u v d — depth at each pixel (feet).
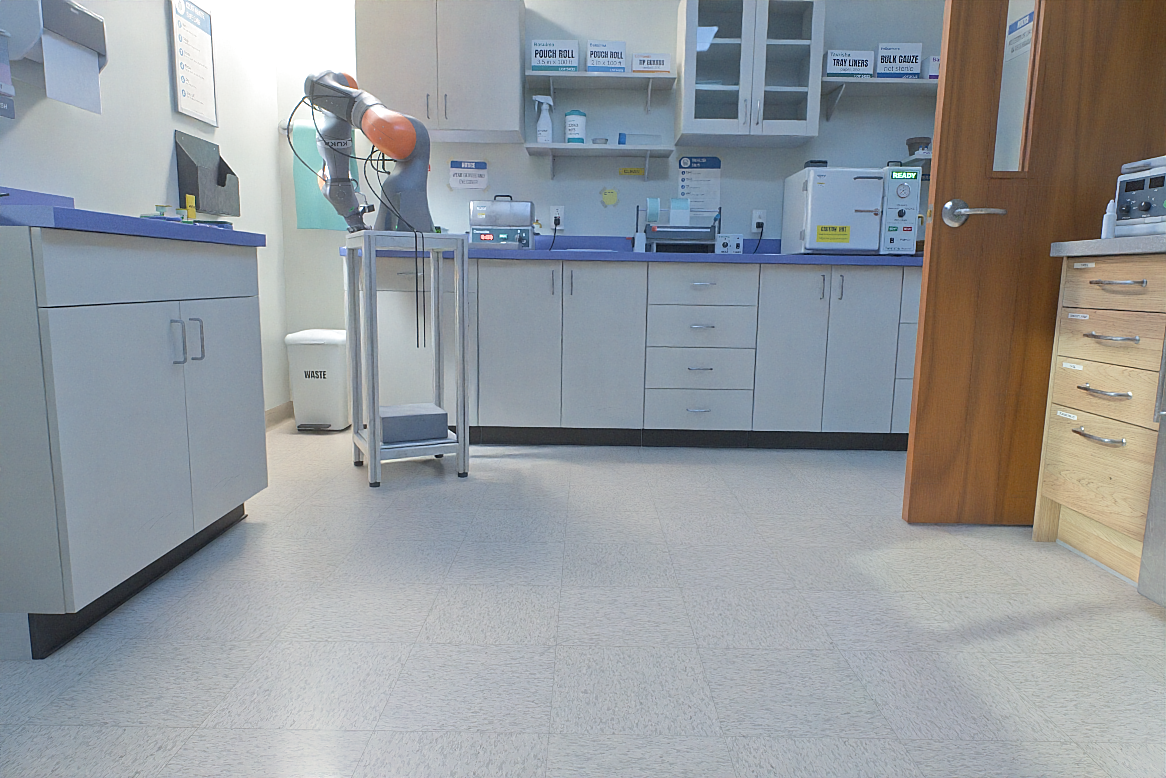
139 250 5.387
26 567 4.718
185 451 6.056
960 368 7.509
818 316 10.692
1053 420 7.102
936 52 11.946
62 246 4.596
